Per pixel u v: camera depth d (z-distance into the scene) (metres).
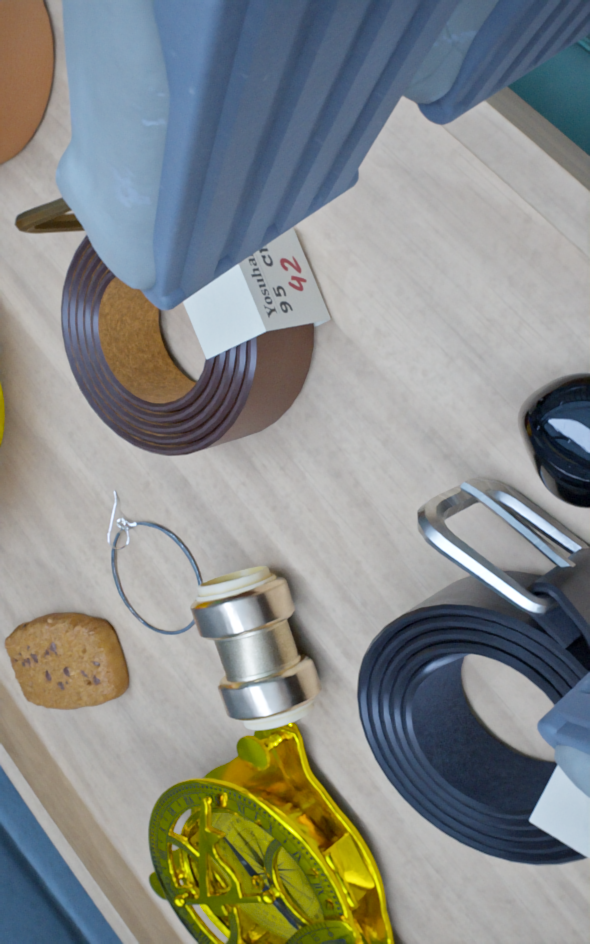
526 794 0.246
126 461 0.353
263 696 0.290
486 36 0.063
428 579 0.278
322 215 0.272
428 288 0.256
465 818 0.250
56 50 0.328
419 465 0.271
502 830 0.244
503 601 0.230
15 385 0.388
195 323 0.267
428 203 0.249
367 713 0.263
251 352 0.259
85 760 0.422
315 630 0.311
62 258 0.350
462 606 0.231
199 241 0.056
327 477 0.293
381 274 0.264
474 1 0.061
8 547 0.420
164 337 0.325
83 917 0.700
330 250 0.273
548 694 0.221
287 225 0.068
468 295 0.248
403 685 0.251
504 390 0.248
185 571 0.346
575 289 0.229
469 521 0.264
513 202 0.234
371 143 0.063
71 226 0.316
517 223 0.235
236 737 0.350
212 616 0.292
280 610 0.295
